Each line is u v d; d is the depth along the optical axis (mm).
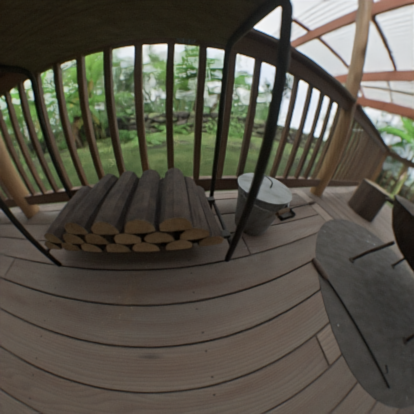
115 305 315
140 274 428
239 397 116
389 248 429
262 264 493
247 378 161
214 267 483
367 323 167
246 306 355
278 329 275
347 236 588
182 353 229
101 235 309
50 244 286
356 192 843
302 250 540
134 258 480
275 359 196
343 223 696
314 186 967
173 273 451
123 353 196
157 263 477
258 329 286
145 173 505
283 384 124
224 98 407
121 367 160
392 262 333
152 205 367
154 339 253
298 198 945
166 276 438
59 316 209
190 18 158
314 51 885
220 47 327
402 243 172
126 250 365
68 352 133
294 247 558
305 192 1046
